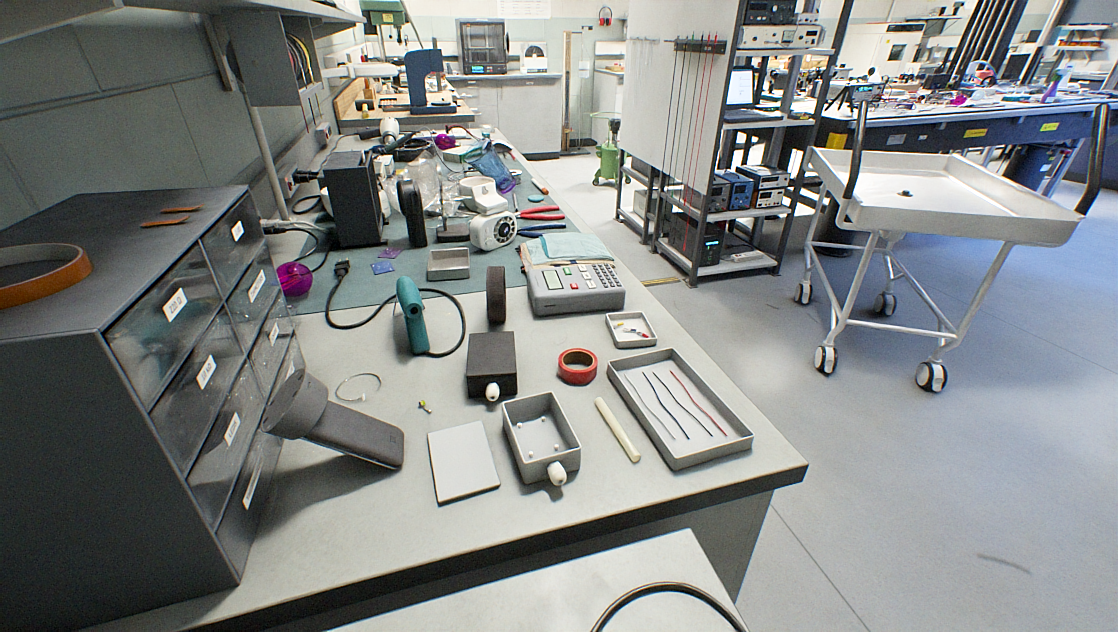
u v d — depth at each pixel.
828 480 1.540
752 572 1.278
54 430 0.283
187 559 0.357
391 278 0.853
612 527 0.451
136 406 0.290
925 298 2.044
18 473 0.290
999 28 3.938
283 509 0.445
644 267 2.917
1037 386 1.959
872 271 2.877
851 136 2.475
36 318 0.275
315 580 0.388
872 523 1.409
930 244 3.240
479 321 0.732
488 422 0.544
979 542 1.367
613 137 4.412
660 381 0.605
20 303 0.288
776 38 2.198
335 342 0.682
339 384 0.601
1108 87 3.253
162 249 0.360
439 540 0.418
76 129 0.573
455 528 0.428
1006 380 1.990
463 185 1.126
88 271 0.323
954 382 1.974
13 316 0.276
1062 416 1.811
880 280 2.774
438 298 0.794
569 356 0.635
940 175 2.219
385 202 1.111
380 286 0.826
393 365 0.635
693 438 0.520
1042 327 2.343
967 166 2.075
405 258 0.928
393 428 0.509
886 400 1.874
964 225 1.553
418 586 0.414
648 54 2.810
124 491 0.315
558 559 0.453
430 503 0.450
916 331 1.821
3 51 0.490
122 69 0.679
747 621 1.174
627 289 0.824
